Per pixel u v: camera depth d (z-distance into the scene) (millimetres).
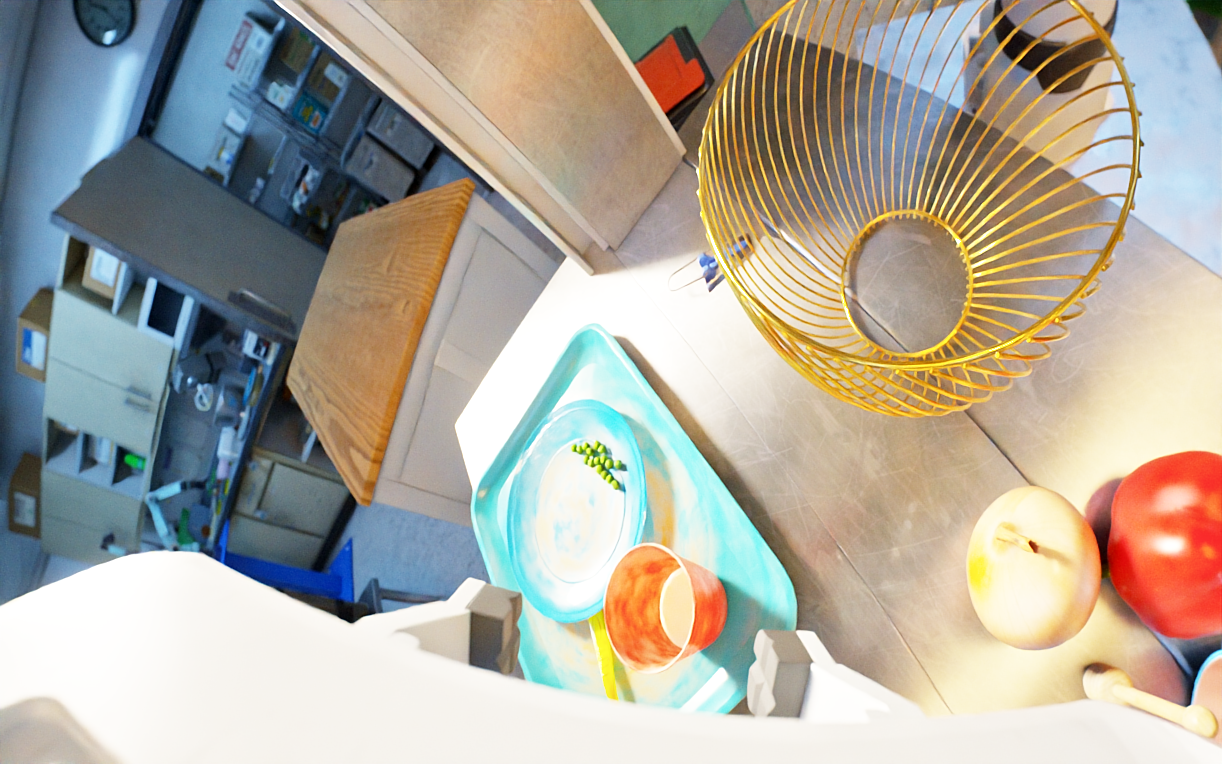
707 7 1479
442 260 914
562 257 2106
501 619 91
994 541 181
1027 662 189
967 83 413
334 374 1187
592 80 401
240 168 3431
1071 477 197
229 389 2112
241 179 3486
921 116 321
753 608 319
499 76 360
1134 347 181
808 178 387
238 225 1874
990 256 262
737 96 472
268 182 3303
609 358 480
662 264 478
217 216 1768
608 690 362
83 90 1297
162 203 1477
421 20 304
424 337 925
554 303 579
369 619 77
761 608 314
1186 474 119
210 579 59
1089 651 166
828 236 360
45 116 1234
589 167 453
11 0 867
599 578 414
